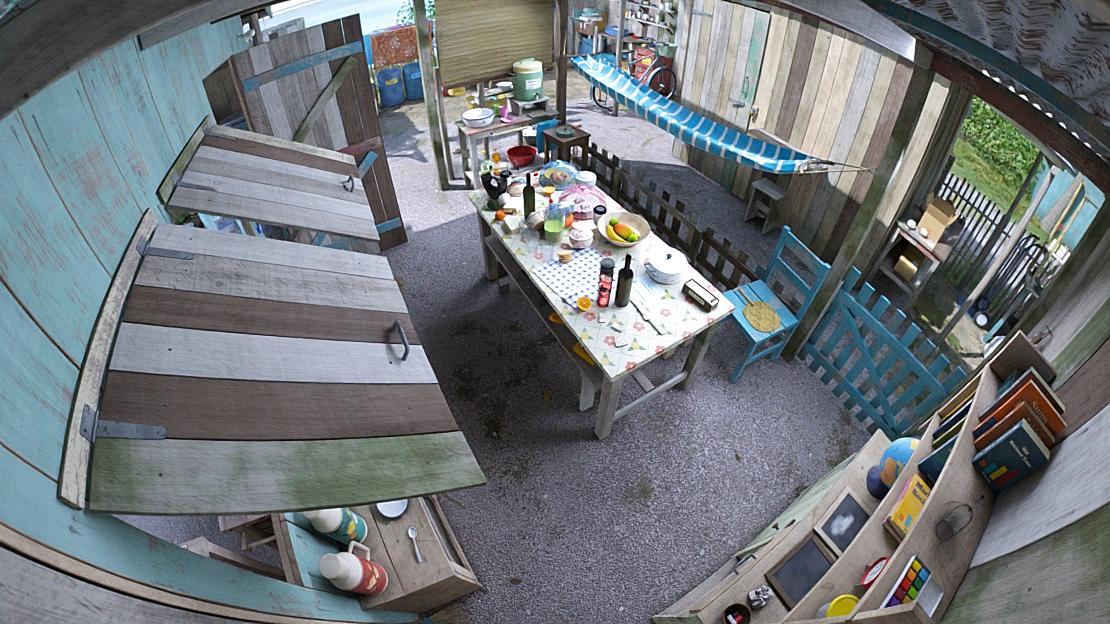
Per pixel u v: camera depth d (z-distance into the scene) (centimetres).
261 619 54.8
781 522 163.1
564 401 252.6
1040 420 49.2
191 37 107.0
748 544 178.2
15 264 22.7
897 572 52.2
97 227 47.7
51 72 12.8
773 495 203.9
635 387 259.6
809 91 284.7
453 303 308.0
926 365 261.1
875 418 212.1
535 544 190.8
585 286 210.6
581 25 676.8
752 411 244.6
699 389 257.7
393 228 339.0
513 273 265.2
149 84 72.8
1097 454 26.9
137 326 52.8
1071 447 37.2
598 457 226.7
